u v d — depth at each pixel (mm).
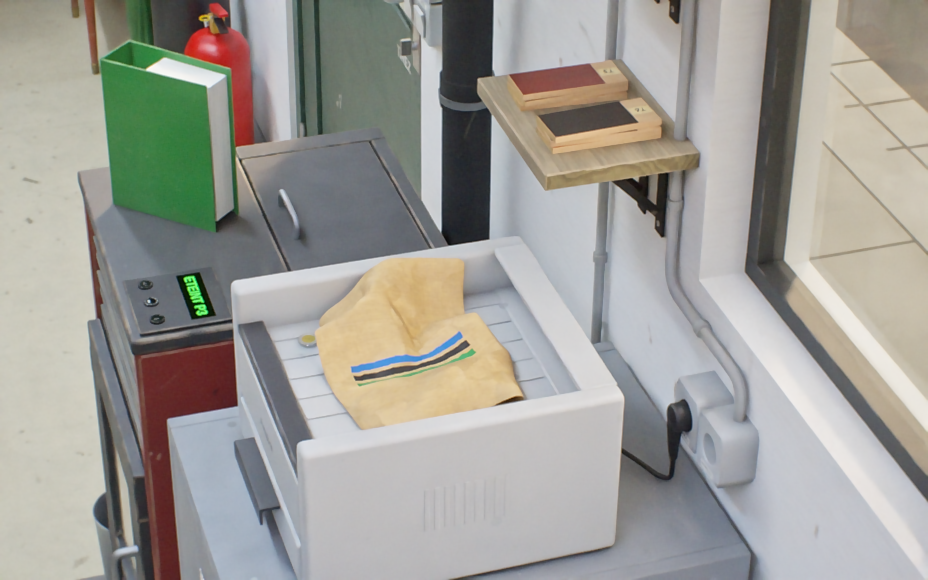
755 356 2407
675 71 2508
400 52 3750
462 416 2298
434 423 2287
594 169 2431
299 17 4719
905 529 2138
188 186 3099
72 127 5462
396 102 4035
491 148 3317
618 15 2666
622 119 2481
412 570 2371
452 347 2501
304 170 3284
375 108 4213
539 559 2425
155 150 3094
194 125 3034
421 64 3656
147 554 3120
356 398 2406
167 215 3149
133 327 2903
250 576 2413
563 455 2352
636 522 2505
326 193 3224
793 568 2395
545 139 2473
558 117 2484
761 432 2425
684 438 2538
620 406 2341
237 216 3162
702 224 2502
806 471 2316
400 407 2367
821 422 2295
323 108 4702
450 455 2300
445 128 3141
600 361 2391
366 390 2414
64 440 4306
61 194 5165
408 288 2545
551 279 3119
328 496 2276
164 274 3010
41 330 4651
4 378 4492
